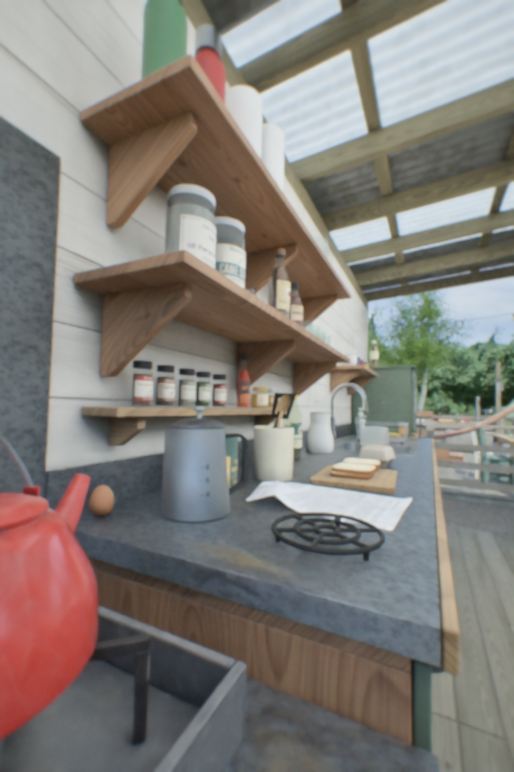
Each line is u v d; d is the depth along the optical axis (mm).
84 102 697
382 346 21352
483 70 1490
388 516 698
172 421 936
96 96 722
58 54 649
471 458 8389
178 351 958
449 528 3334
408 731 364
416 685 372
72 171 673
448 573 460
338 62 1439
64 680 245
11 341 566
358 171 2078
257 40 1344
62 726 316
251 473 1109
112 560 543
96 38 722
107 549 549
